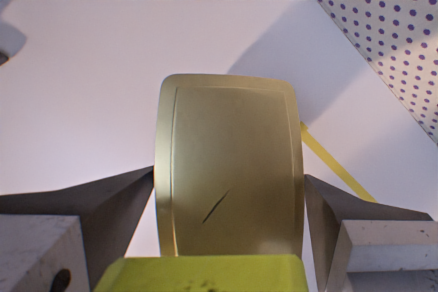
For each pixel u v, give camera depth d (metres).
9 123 0.240
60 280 0.064
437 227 0.093
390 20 0.325
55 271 0.063
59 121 0.254
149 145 0.284
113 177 0.106
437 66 0.334
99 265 0.083
